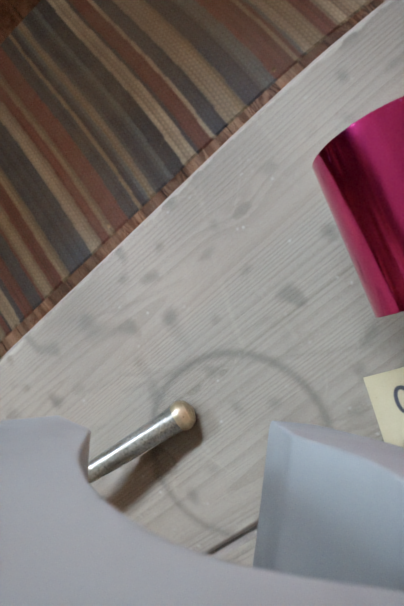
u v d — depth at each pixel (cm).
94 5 109.7
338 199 15.6
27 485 5.6
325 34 91.9
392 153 13.6
